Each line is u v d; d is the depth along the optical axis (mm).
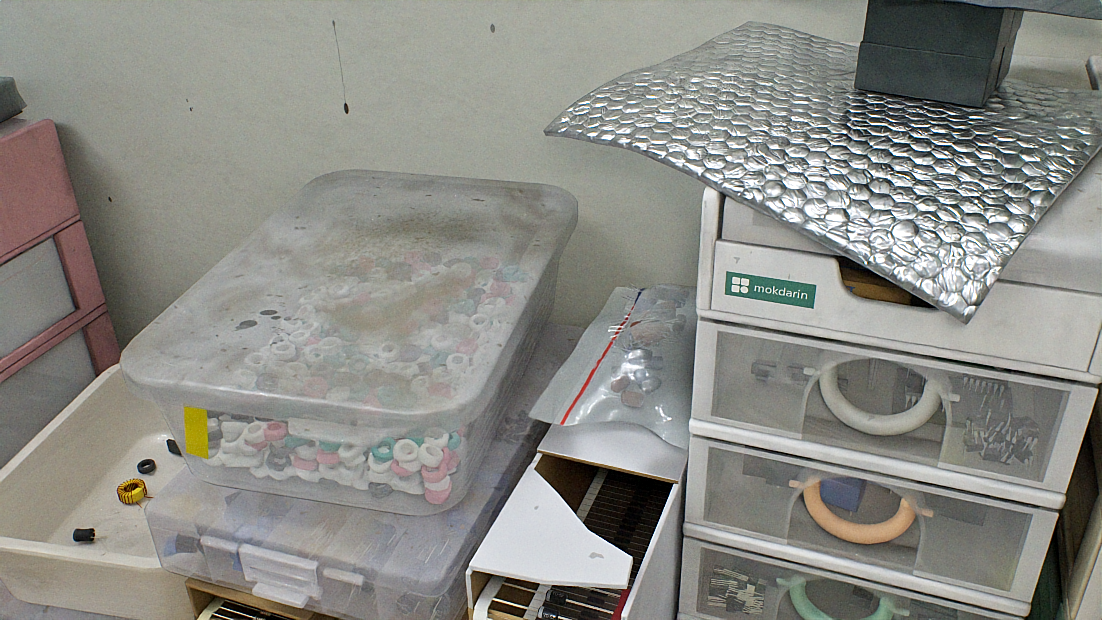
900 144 391
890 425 415
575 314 706
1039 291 359
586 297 695
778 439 433
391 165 699
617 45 597
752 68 462
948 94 423
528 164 660
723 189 384
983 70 411
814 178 381
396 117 678
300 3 661
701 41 578
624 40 594
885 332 389
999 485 405
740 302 405
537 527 439
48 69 770
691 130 411
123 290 865
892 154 387
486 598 433
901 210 364
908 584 445
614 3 585
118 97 759
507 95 640
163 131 759
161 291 849
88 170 809
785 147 395
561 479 532
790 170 385
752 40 505
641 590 422
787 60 473
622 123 424
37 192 746
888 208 366
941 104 424
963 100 421
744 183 384
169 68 727
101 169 803
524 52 621
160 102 746
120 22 723
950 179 373
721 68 465
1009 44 437
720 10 566
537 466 488
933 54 419
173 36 712
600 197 652
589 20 596
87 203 828
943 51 416
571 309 705
